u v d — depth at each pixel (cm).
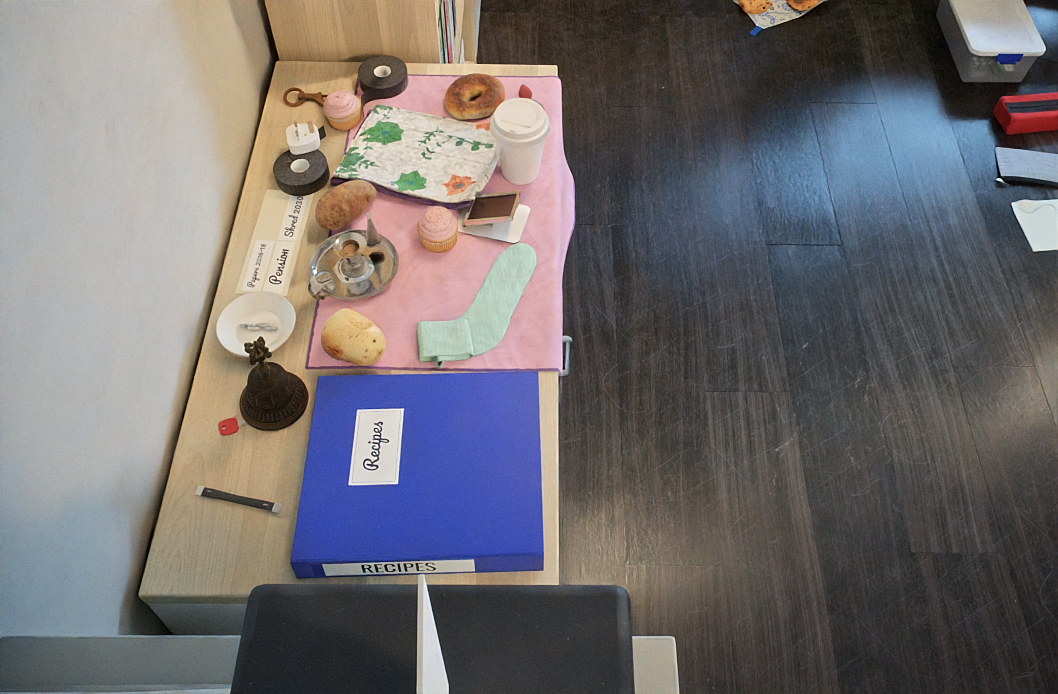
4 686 86.3
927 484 210.7
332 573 120.0
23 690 86.1
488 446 128.7
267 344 140.3
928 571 199.0
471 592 76.2
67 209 104.1
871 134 275.2
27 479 96.5
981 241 252.5
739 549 200.8
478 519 121.7
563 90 282.8
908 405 222.4
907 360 229.8
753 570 198.2
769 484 209.7
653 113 278.0
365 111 170.6
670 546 200.8
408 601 75.6
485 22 300.3
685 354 229.2
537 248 153.1
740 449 214.6
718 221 254.2
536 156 156.1
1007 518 206.4
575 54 292.4
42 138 98.7
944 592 196.5
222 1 153.7
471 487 124.6
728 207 257.2
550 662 73.1
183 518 125.1
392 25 175.0
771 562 199.3
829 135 274.5
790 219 255.3
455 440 129.2
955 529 204.6
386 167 160.6
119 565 118.1
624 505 206.0
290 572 121.2
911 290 242.3
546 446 132.6
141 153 123.2
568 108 278.3
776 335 233.1
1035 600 195.9
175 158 134.7
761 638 190.0
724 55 294.0
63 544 104.0
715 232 251.9
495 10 303.9
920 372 227.8
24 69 95.1
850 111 280.6
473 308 145.6
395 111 169.7
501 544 119.5
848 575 198.1
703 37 298.8
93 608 111.2
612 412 219.3
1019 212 258.4
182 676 87.2
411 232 154.5
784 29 302.1
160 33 128.9
